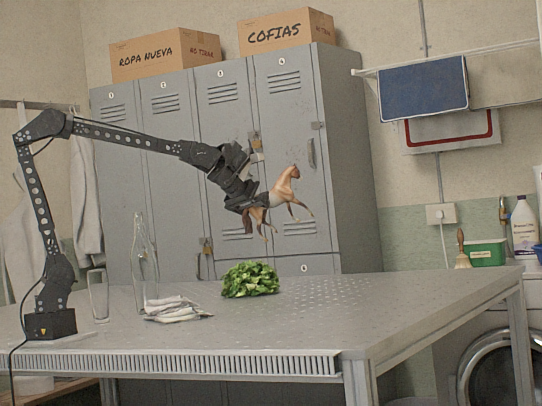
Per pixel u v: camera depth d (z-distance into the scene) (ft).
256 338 5.959
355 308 6.932
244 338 6.015
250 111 11.358
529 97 10.319
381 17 11.962
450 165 11.550
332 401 10.923
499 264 10.162
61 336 6.778
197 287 10.170
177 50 12.126
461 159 11.470
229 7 13.216
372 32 12.039
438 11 11.545
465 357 9.407
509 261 10.558
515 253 10.652
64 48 14.322
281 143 11.141
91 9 14.617
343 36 12.266
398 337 5.599
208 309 7.910
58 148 13.950
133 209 12.428
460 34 11.406
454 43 11.452
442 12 11.517
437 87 10.569
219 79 11.584
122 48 12.672
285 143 11.111
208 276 11.812
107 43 14.471
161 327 7.034
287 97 11.068
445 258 11.440
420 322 5.981
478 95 10.620
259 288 8.518
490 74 10.549
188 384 12.060
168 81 12.016
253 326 6.542
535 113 10.957
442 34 11.530
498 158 11.220
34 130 6.793
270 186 11.251
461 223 11.507
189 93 11.850
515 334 8.702
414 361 11.928
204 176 11.789
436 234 11.690
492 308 9.359
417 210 11.813
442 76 10.520
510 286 8.472
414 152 11.446
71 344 6.617
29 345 6.668
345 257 10.941
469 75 10.681
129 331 6.999
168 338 6.394
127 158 12.445
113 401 11.688
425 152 11.318
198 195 11.838
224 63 11.533
